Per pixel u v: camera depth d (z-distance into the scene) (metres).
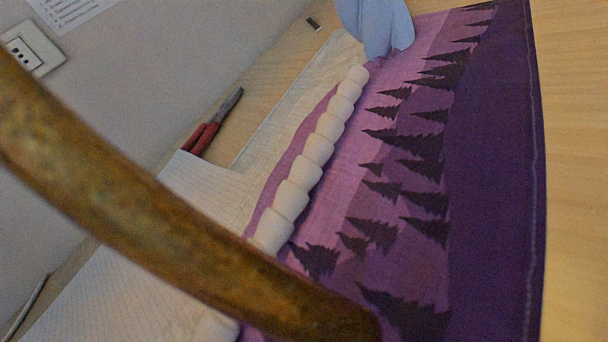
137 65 0.364
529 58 0.170
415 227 0.122
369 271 0.114
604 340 0.060
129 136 0.336
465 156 0.139
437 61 0.220
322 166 0.183
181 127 0.389
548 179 0.108
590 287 0.072
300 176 0.167
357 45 0.326
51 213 0.252
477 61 0.195
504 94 0.158
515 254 0.092
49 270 0.234
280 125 0.266
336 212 0.151
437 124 0.168
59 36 0.301
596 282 0.072
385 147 0.175
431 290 0.096
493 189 0.118
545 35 0.179
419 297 0.096
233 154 0.267
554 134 0.123
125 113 0.340
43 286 0.221
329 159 0.192
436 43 0.242
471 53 0.206
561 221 0.093
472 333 0.078
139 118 0.351
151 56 0.381
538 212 0.099
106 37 0.342
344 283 0.115
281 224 0.144
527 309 0.076
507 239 0.098
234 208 0.196
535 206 0.102
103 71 0.331
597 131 0.112
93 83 0.320
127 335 0.134
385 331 0.091
